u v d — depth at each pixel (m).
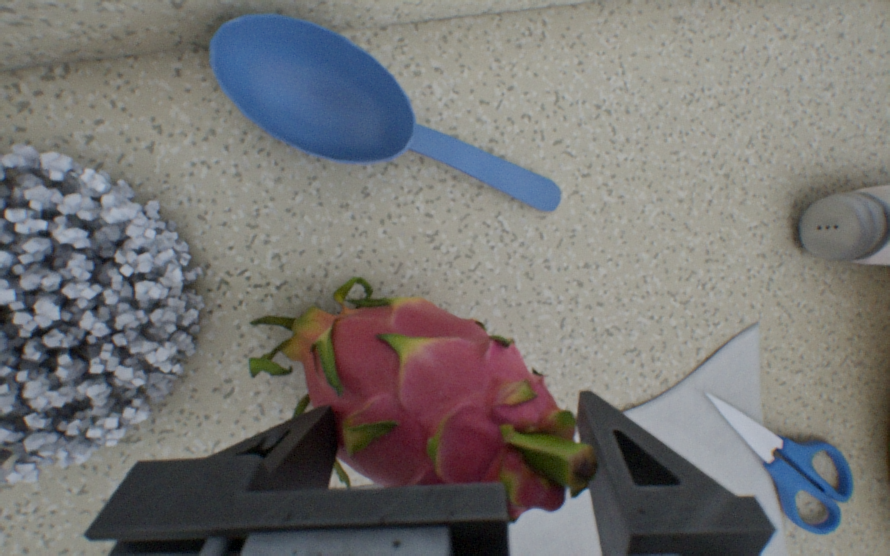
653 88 0.232
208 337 0.183
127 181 0.175
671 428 0.236
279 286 0.189
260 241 0.187
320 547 0.076
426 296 0.205
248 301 0.187
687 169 0.237
